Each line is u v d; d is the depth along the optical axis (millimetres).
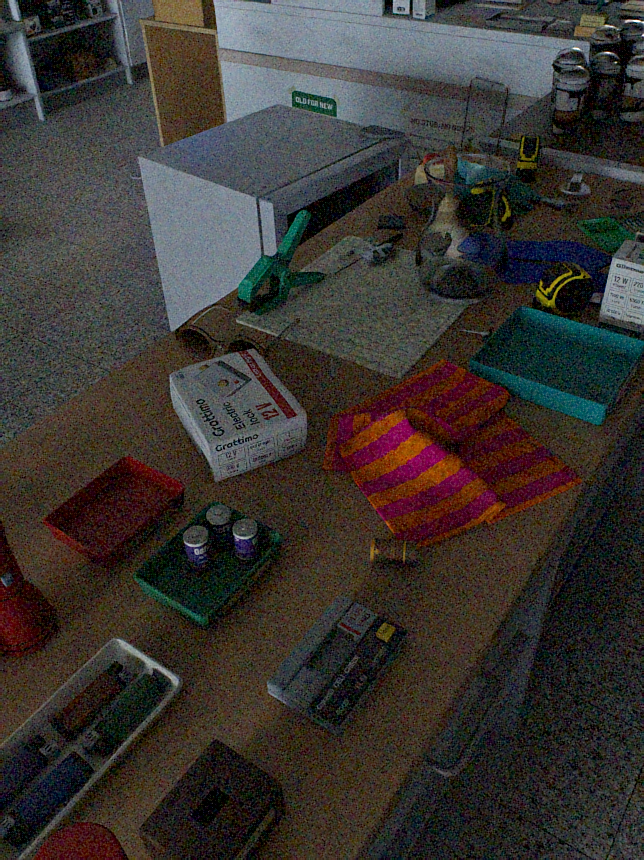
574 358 1084
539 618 1218
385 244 1342
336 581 800
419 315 1183
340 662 717
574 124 1690
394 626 732
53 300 3018
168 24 3110
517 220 1433
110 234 3451
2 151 4322
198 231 1809
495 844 1424
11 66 4601
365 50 2657
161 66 3270
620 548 1958
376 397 1029
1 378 2625
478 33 2401
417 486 896
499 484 896
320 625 735
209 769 600
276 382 969
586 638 1758
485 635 744
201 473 933
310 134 1891
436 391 1036
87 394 1064
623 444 1181
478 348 1117
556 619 1672
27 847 604
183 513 883
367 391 1047
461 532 844
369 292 1241
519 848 1417
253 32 2878
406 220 1448
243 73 3009
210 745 615
